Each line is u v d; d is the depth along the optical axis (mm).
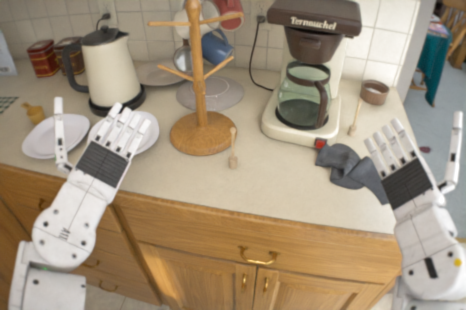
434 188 390
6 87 1034
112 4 976
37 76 1060
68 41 1004
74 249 349
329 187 647
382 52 902
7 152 744
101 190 448
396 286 355
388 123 817
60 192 372
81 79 1033
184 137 743
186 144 726
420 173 413
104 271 1072
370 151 512
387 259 622
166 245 785
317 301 839
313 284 764
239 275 812
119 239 832
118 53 768
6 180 783
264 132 770
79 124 811
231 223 610
